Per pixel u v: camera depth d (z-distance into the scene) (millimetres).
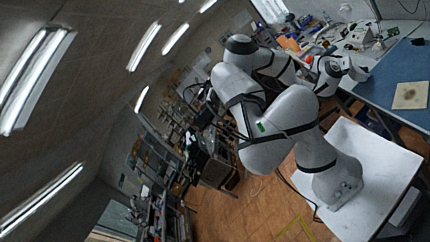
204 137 1594
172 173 1807
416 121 637
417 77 801
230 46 428
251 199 1510
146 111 3207
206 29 5150
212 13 4945
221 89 353
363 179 545
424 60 866
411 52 958
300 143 429
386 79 879
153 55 2018
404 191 473
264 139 312
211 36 5393
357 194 511
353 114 1923
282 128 340
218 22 5458
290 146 358
